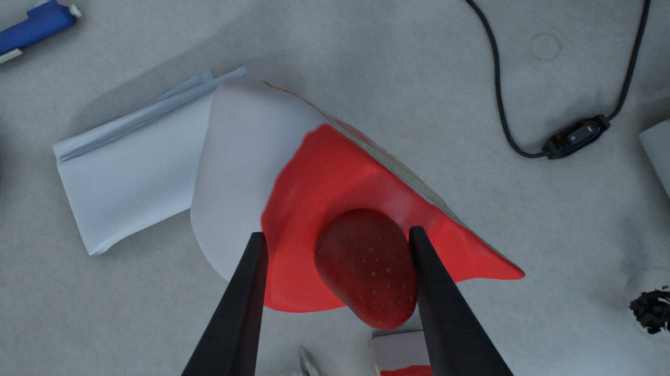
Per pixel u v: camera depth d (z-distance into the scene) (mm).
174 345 490
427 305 105
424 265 111
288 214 130
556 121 505
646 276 471
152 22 561
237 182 147
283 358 480
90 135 503
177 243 510
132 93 546
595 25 522
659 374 454
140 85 547
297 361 479
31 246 520
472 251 143
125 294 503
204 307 495
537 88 513
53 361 496
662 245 475
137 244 513
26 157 540
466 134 509
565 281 475
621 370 457
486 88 517
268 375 478
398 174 133
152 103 509
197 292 498
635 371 456
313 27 545
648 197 484
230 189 150
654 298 431
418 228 124
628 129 498
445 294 101
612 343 462
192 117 463
